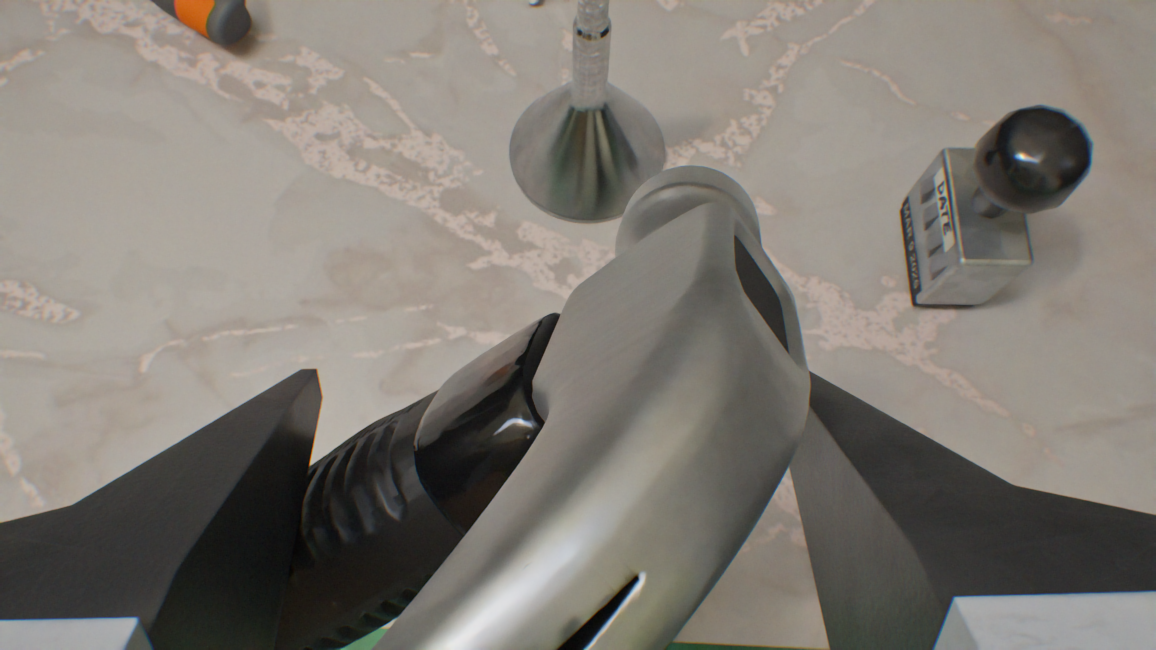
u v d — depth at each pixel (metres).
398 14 0.376
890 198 0.348
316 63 0.367
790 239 0.341
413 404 0.135
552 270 0.336
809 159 0.353
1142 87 0.367
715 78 0.366
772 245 0.340
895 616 0.091
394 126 0.357
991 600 0.078
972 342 0.327
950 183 0.298
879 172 0.352
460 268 0.336
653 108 0.361
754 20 0.377
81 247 0.337
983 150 0.267
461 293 0.332
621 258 0.130
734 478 0.083
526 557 0.075
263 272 0.334
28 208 0.343
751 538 0.302
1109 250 0.340
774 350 0.096
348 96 0.362
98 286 0.332
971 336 0.328
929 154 0.355
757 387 0.089
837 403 0.121
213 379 0.320
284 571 0.117
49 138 0.354
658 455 0.079
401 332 0.326
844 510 0.107
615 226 0.342
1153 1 0.382
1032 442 0.314
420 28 0.374
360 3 0.378
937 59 0.371
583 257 0.338
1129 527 0.090
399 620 0.078
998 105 0.363
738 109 0.361
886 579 0.094
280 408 0.121
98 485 0.306
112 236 0.339
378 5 0.378
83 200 0.344
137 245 0.338
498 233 0.341
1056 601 0.078
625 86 0.365
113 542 0.088
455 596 0.075
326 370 0.321
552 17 0.376
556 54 0.370
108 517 0.093
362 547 0.121
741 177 0.350
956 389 0.321
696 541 0.080
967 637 0.076
